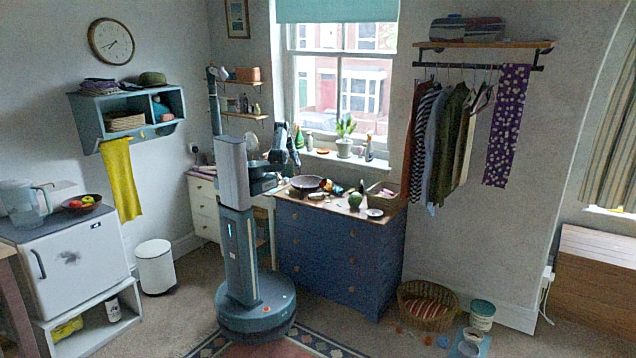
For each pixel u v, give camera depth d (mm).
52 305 2165
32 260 2037
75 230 2170
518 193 2337
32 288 2093
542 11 2001
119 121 2465
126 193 2766
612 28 1902
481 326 2566
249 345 2464
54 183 2377
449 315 2526
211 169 3298
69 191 2321
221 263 3327
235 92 3278
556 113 2105
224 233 2320
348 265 2626
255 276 2368
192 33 3089
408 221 2796
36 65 2295
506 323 2631
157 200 3127
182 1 2962
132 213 2836
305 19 2753
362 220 2423
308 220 2687
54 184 2317
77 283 2244
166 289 2939
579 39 1964
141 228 3057
